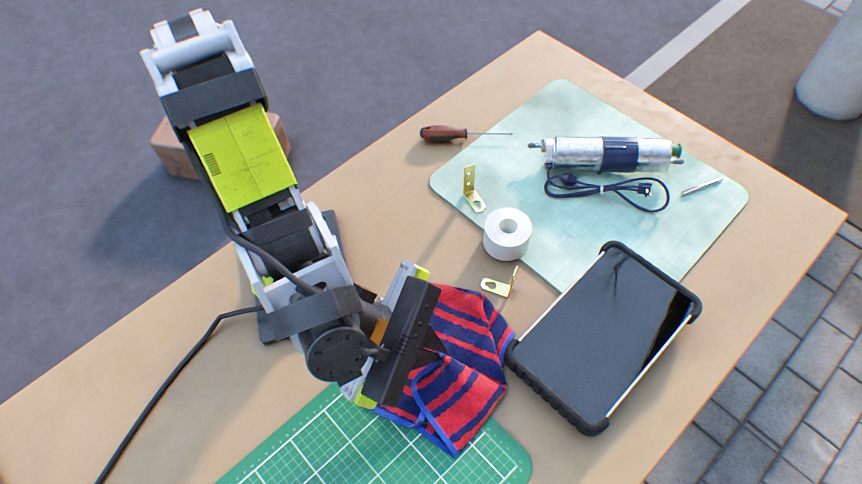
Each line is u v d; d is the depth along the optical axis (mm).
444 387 618
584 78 922
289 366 665
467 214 773
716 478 1249
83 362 676
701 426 1313
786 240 736
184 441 620
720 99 1905
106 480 598
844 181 1693
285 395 645
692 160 813
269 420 630
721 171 804
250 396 646
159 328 698
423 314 514
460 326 674
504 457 596
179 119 430
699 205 768
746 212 763
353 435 615
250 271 455
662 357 654
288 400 642
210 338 688
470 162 825
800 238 737
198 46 434
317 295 449
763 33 2096
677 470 1261
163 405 643
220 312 707
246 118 455
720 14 2172
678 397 627
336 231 755
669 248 731
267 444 612
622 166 764
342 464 598
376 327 548
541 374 618
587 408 595
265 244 469
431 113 889
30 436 627
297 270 508
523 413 624
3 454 616
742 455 1273
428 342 596
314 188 813
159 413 638
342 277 482
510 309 696
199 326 698
